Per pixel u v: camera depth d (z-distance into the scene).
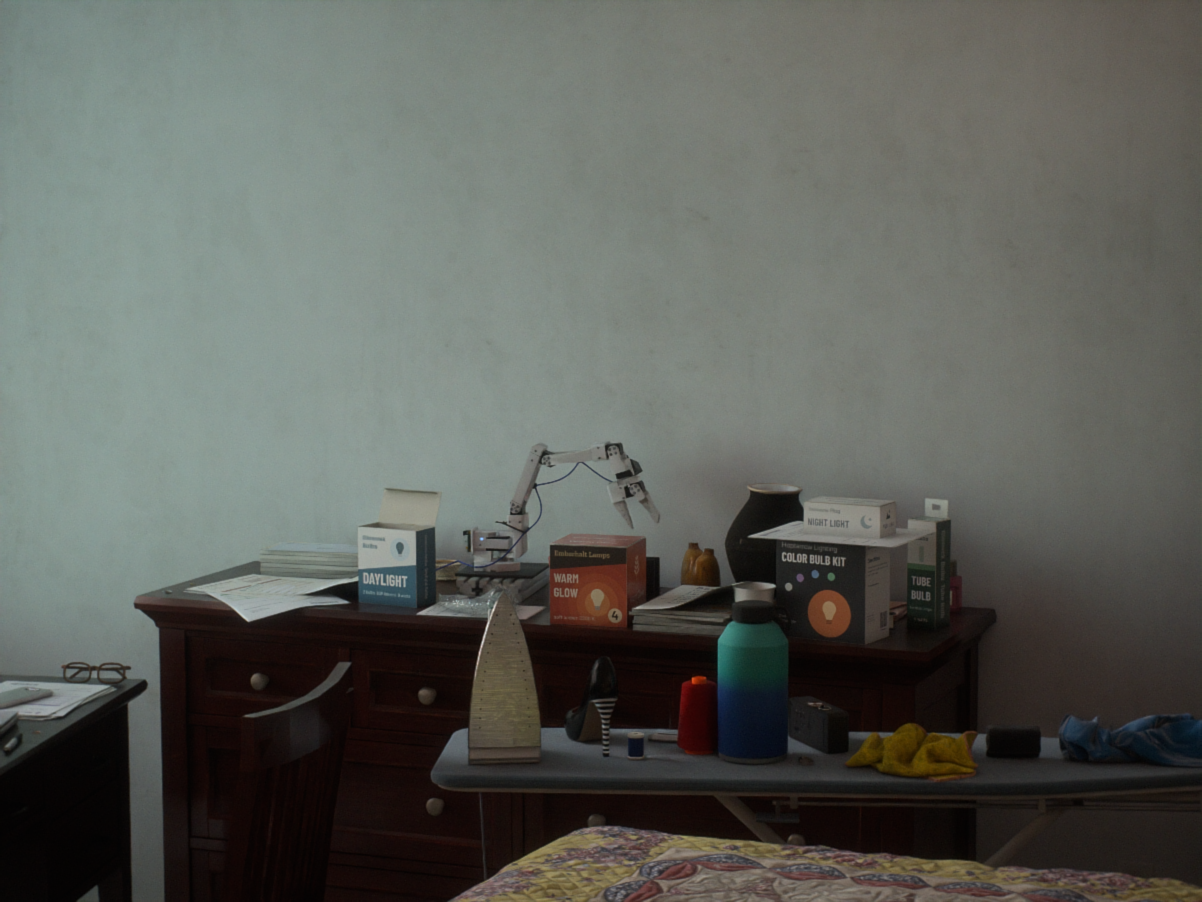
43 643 6.236
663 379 5.600
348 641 5.403
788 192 5.458
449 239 5.747
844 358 5.451
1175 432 5.221
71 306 6.112
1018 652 5.382
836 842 5.082
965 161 5.317
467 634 5.277
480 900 3.652
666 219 5.561
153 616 5.549
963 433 5.376
